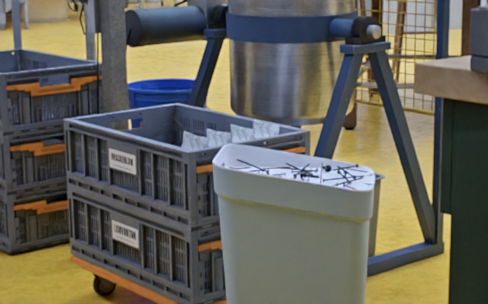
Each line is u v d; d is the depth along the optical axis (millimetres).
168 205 2645
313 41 3163
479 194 1317
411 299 3048
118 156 2790
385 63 3147
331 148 3059
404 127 3249
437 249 3442
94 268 2969
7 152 3414
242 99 3278
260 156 2544
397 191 4267
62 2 11976
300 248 2343
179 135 3222
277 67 3185
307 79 3191
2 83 3363
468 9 5251
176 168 2615
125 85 3342
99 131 2860
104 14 3282
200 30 3566
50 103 3498
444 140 1351
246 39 3211
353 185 2352
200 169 2569
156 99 3999
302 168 2458
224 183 2323
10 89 3383
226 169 2313
